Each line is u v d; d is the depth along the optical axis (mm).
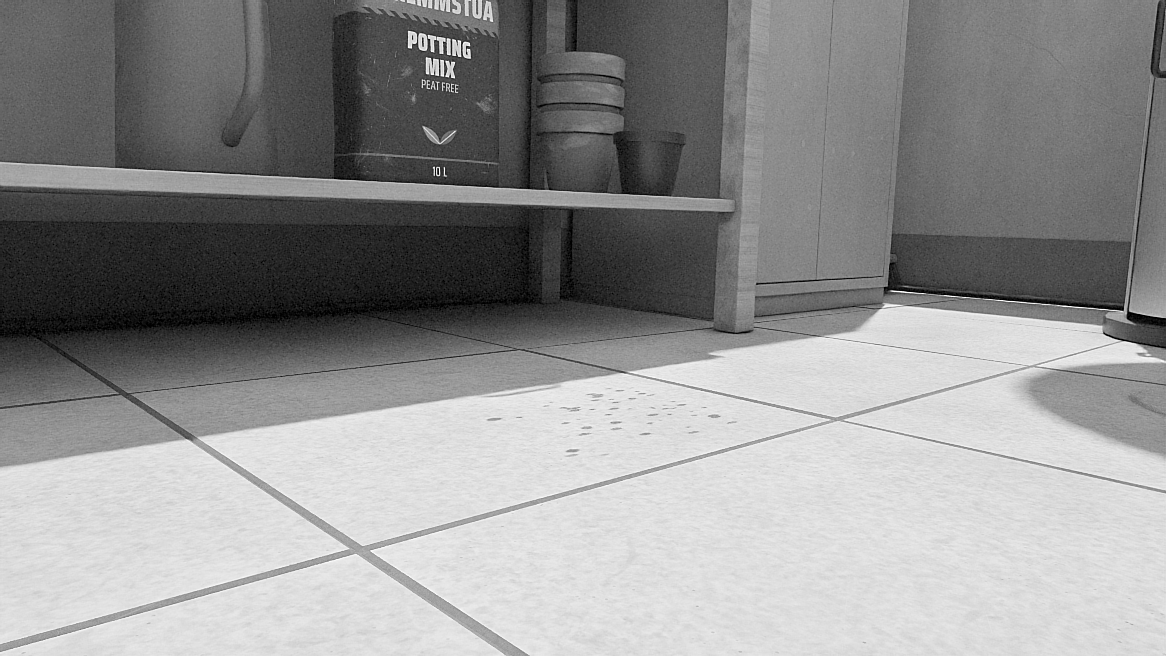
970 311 1835
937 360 1161
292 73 1399
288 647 358
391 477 589
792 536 499
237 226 1364
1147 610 414
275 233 1408
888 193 1898
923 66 2220
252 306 1396
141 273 1275
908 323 1581
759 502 557
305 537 477
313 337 1222
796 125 1623
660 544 481
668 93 1594
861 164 1803
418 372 977
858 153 1790
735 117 1341
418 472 602
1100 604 419
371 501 540
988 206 2122
